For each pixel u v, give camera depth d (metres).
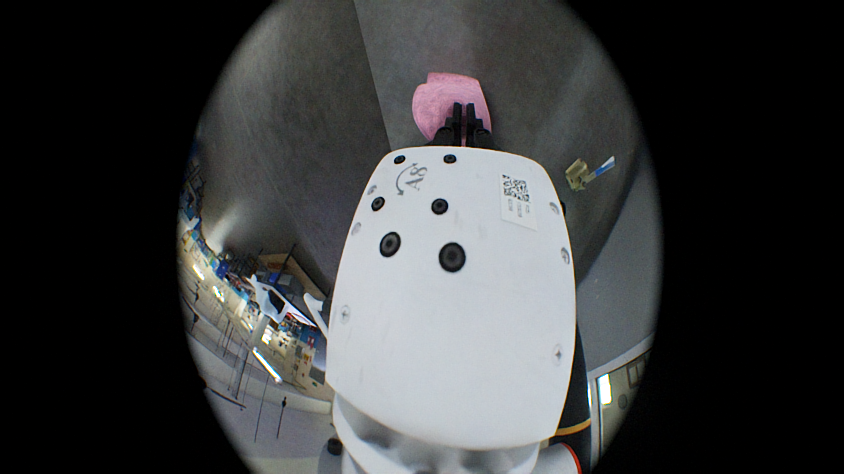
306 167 1.341
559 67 0.182
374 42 0.236
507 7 0.142
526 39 0.176
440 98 0.132
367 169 1.326
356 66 0.778
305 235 2.083
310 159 1.281
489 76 0.259
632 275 0.293
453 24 0.198
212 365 1.098
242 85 0.619
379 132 1.104
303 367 5.892
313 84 0.828
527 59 0.205
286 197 1.631
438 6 0.175
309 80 0.801
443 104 0.130
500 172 0.059
